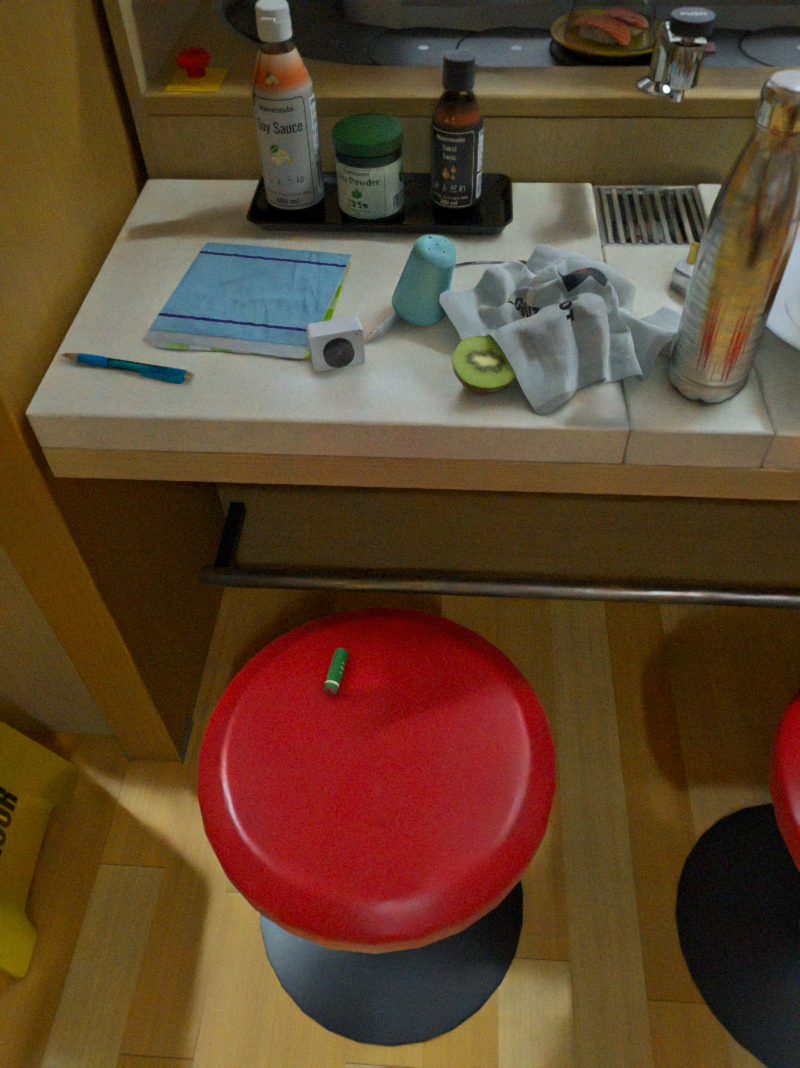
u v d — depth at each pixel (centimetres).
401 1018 108.3
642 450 76.4
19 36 77.9
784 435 74.0
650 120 98.1
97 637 106.4
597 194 101.3
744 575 149.9
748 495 79.9
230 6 125.0
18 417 80.1
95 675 113.7
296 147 91.3
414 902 74.5
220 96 99.3
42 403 78.7
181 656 130.9
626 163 102.1
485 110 98.5
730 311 68.3
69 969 113.9
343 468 80.7
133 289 90.4
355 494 140.5
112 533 103.0
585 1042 107.0
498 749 83.4
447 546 149.1
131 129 104.5
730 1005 108.4
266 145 91.6
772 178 60.8
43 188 83.3
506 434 76.0
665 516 139.7
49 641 115.5
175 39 110.3
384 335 84.2
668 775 129.6
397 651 91.0
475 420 75.8
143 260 94.0
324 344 78.6
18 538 92.1
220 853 79.0
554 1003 109.9
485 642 93.0
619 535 144.0
